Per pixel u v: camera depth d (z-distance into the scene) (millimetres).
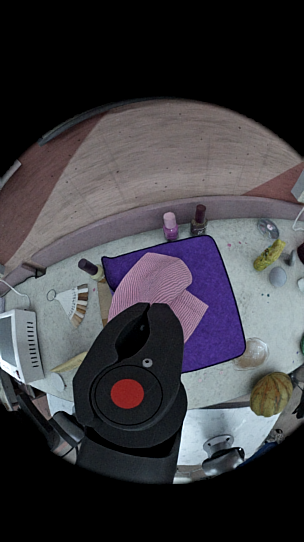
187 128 95
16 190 97
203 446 224
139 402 54
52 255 296
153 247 295
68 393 250
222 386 217
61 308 302
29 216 170
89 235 274
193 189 224
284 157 94
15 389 693
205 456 211
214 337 240
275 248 176
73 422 229
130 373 70
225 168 168
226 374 222
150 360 76
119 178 177
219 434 238
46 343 289
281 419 633
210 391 218
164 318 115
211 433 244
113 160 139
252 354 222
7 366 201
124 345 106
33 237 230
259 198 218
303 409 301
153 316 119
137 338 127
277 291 239
